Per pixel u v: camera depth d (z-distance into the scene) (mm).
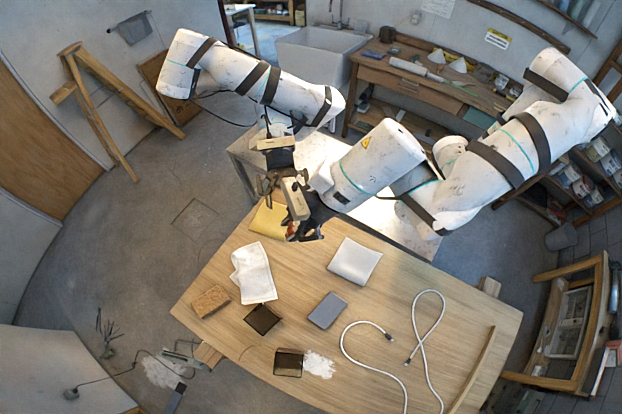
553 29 564
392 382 551
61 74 988
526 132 240
